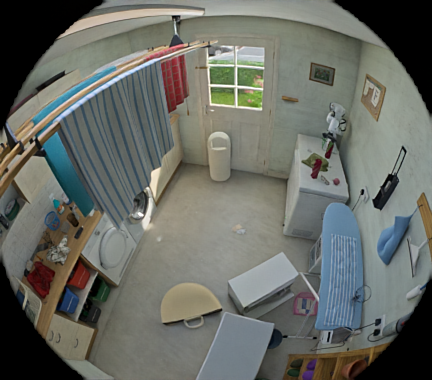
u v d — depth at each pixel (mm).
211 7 828
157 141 761
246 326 131
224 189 3027
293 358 1405
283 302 1915
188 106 2663
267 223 2609
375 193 1341
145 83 584
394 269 847
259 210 2752
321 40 1498
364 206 1529
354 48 1386
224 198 2914
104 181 512
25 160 245
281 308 1871
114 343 1569
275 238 2456
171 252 2382
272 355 1519
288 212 2342
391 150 1094
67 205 1713
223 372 105
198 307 1843
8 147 314
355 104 1814
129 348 1556
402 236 826
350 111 1997
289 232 2381
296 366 1299
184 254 2363
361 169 1682
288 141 2654
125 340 1617
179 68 975
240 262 2273
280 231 2518
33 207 1318
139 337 1664
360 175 1697
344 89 1838
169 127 809
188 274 2193
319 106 2136
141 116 615
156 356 1528
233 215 2716
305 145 2289
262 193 2950
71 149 391
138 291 2038
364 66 1386
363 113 1611
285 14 959
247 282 1753
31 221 1297
